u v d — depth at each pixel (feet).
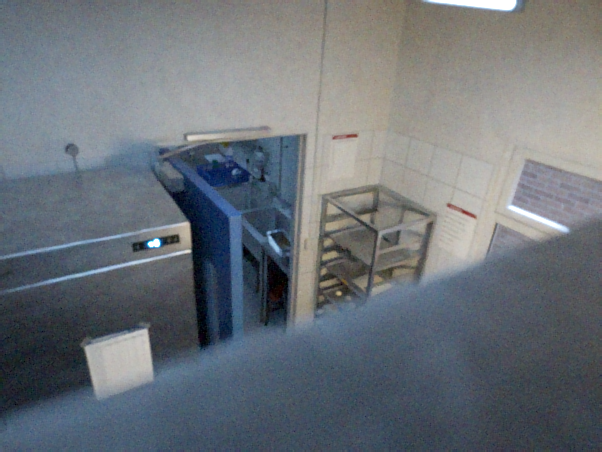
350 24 7.246
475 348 0.641
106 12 5.322
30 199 4.912
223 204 4.556
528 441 0.498
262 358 0.599
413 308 0.726
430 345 0.642
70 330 4.388
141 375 5.142
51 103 5.432
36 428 0.481
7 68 5.043
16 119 5.308
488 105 6.612
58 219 4.475
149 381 0.551
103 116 5.820
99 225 4.396
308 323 0.675
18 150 5.464
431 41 7.339
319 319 0.686
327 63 7.339
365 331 0.664
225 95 6.613
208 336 6.178
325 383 0.563
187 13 5.820
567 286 0.818
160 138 6.366
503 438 0.500
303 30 6.836
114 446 0.465
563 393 0.569
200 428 0.491
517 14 5.945
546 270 0.870
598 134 5.342
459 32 6.817
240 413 0.513
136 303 4.668
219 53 6.284
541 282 0.826
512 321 0.707
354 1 7.097
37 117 5.417
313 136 7.853
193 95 6.349
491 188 6.849
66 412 0.502
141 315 4.770
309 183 8.294
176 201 6.090
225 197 14.573
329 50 7.248
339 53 7.380
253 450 0.469
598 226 1.093
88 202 4.920
